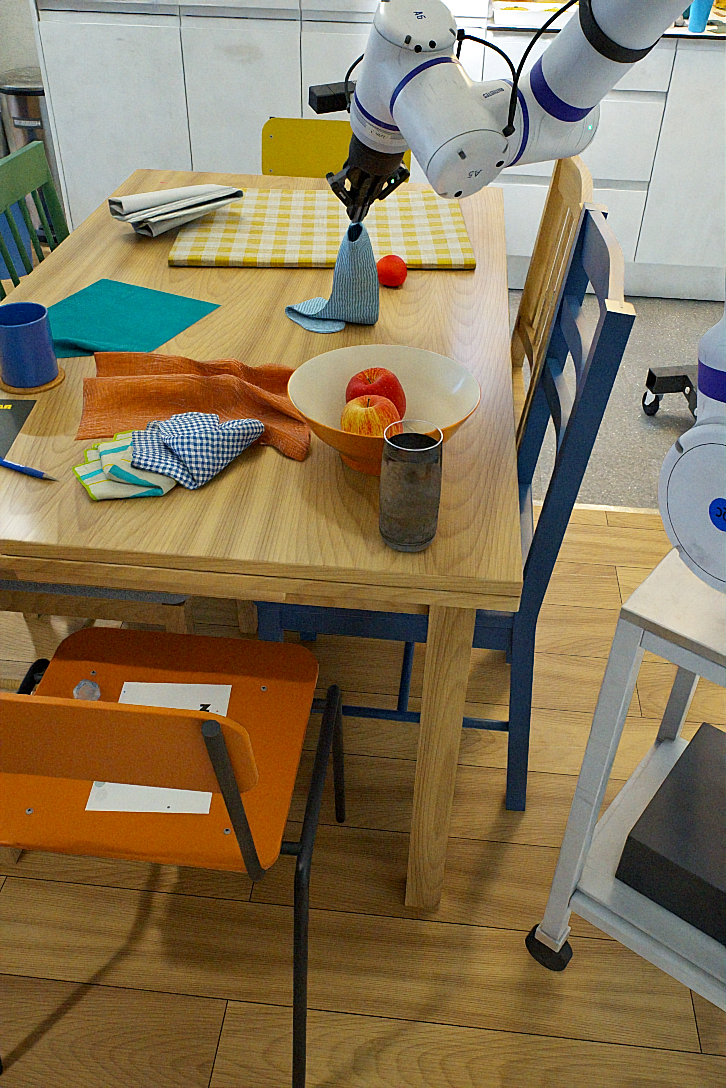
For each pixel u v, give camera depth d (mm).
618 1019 1377
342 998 1393
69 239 1795
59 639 1990
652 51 2961
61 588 1424
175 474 1117
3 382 1326
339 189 1301
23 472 1146
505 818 1653
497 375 1385
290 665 1316
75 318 1509
